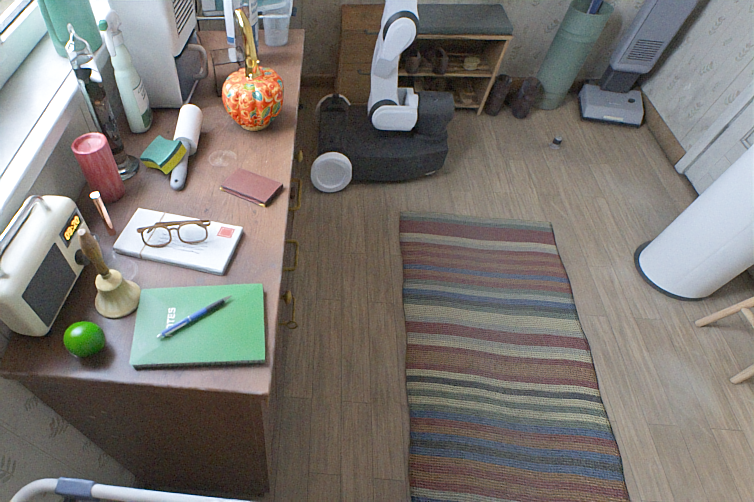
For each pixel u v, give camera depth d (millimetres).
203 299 689
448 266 1794
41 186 764
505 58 2342
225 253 736
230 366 636
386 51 1658
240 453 946
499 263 1786
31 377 658
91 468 1045
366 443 1432
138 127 950
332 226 1964
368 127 2068
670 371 1489
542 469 1342
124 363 651
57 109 749
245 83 855
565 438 1387
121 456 1106
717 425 1378
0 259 606
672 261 1580
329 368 1587
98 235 800
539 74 2267
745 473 1293
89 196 862
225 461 1023
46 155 710
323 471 1394
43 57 863
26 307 606
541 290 1698
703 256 1485
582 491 1298
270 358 639
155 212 803
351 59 2182
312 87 2603
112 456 1119
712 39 1872
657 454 1344
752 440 1344
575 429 1399
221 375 629
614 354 1539
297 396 1537
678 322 1590
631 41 2033
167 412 765
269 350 646
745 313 1420
